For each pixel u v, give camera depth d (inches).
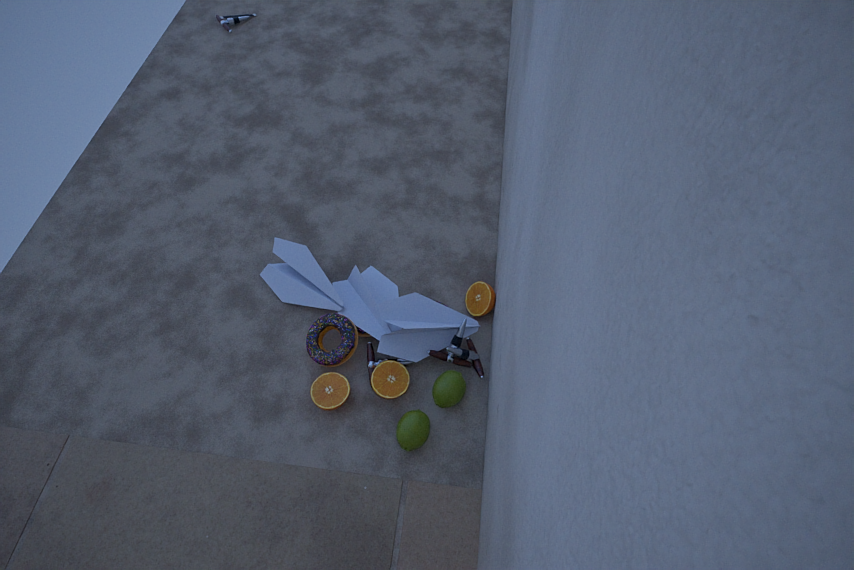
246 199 48.90
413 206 48.66
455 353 38.00
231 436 36.93
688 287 7.76
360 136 53.69
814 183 5.22
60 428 37.12
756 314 5.96
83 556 32.66
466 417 37.82
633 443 9.22
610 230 12.09
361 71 59.48
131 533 33.40
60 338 40.93
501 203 46.59
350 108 56.02
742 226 6.47
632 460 9.18
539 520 16.16
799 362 5.15
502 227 42.54
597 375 11.81
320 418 37.68
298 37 62.88
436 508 34.38
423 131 54.20
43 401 38.17
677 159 8.71
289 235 46.66
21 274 44.12
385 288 42.02
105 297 42.99
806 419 4.95
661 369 8.39
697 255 7.59
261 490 34.87
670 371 8.05
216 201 48.73
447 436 37.06
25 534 33.40
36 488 34.82
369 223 47.50
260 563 32.55
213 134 53.60
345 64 60.14
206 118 54.90
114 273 44.27
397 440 35.74
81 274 44.18
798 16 5.78
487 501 30.95
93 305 42.57
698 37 8.42
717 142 7.37
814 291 5.05
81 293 43.17
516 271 29.48
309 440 36.82
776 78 6.09
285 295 42.51
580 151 16.29
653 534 8.00
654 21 10.67
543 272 20.51
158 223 47.24
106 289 43.40
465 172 51.09
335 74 59.13
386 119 55.14
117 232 46.63
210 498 34.58
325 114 55.46
